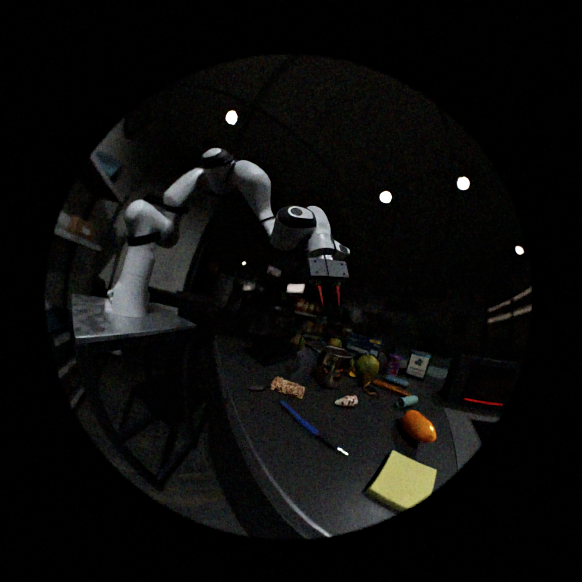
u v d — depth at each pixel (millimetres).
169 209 270
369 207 1207
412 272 2159
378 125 289
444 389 150
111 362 438
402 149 381
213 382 280
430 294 2375
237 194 1484
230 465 102
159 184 665
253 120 449
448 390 128
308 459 72
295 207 273
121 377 421
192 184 271
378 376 324
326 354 262
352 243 2100
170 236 326
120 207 303
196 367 1066
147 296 297
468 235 568
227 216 2086
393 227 1321
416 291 2749
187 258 1049
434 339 1855
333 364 226
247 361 297
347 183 992
